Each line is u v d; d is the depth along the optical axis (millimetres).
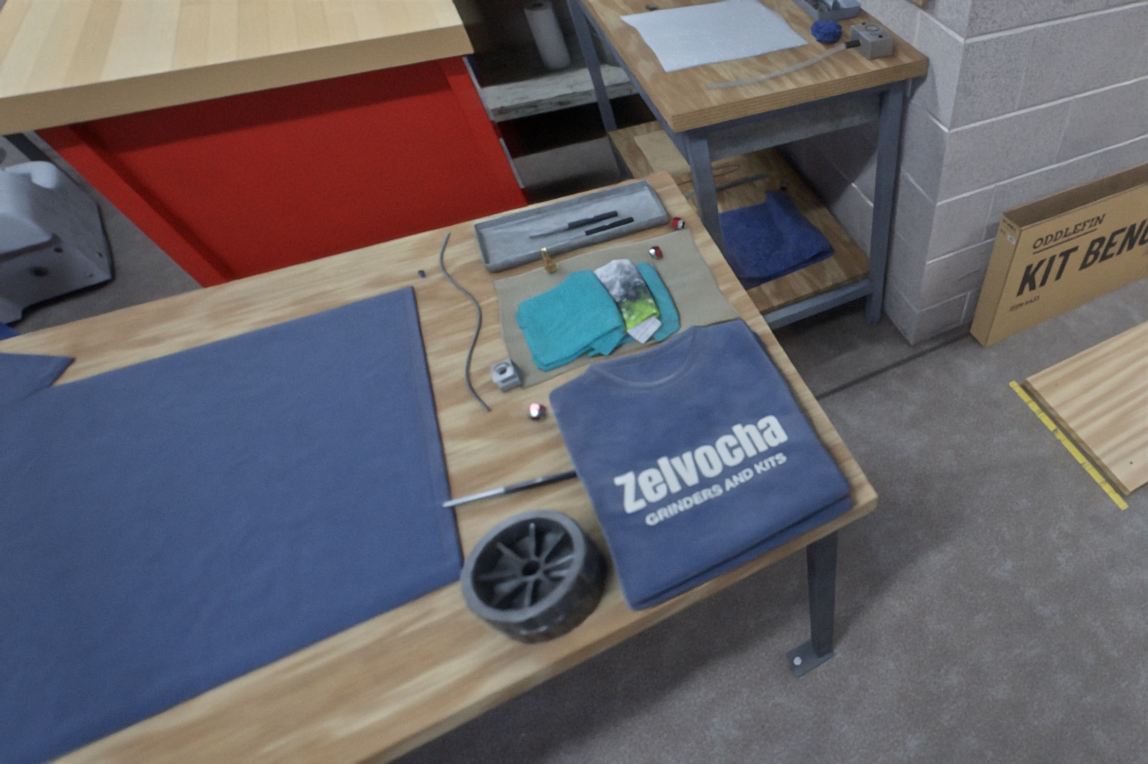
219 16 1175
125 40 1097
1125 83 1637
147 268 2080
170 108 1148
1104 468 1748
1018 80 1429
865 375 1936
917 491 1686
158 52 1076
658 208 1107
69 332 869
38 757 557
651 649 1398
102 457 746
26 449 747
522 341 897
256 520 705
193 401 802
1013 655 1428
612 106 2894
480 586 618
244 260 1378
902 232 1802
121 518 699
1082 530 1636
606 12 1446
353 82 1264
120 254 2116
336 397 817
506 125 2746
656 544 676
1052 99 1534
